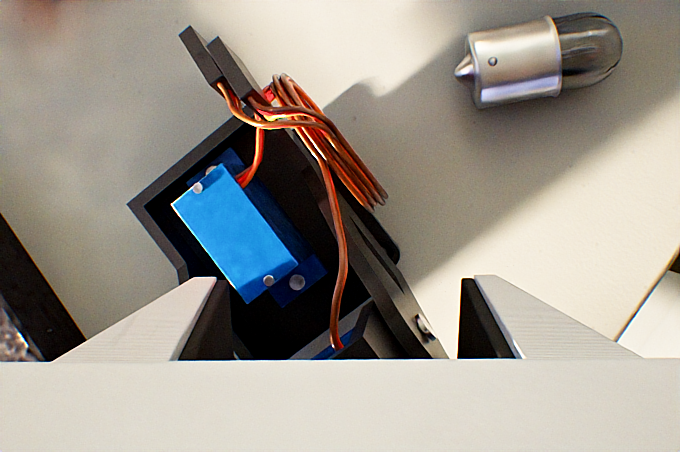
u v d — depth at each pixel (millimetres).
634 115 136
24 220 154
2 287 141
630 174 137
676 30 134
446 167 142
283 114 98
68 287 154
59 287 154
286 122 95
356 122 143
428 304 144
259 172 129
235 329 124
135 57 148
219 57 105
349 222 112
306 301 130
